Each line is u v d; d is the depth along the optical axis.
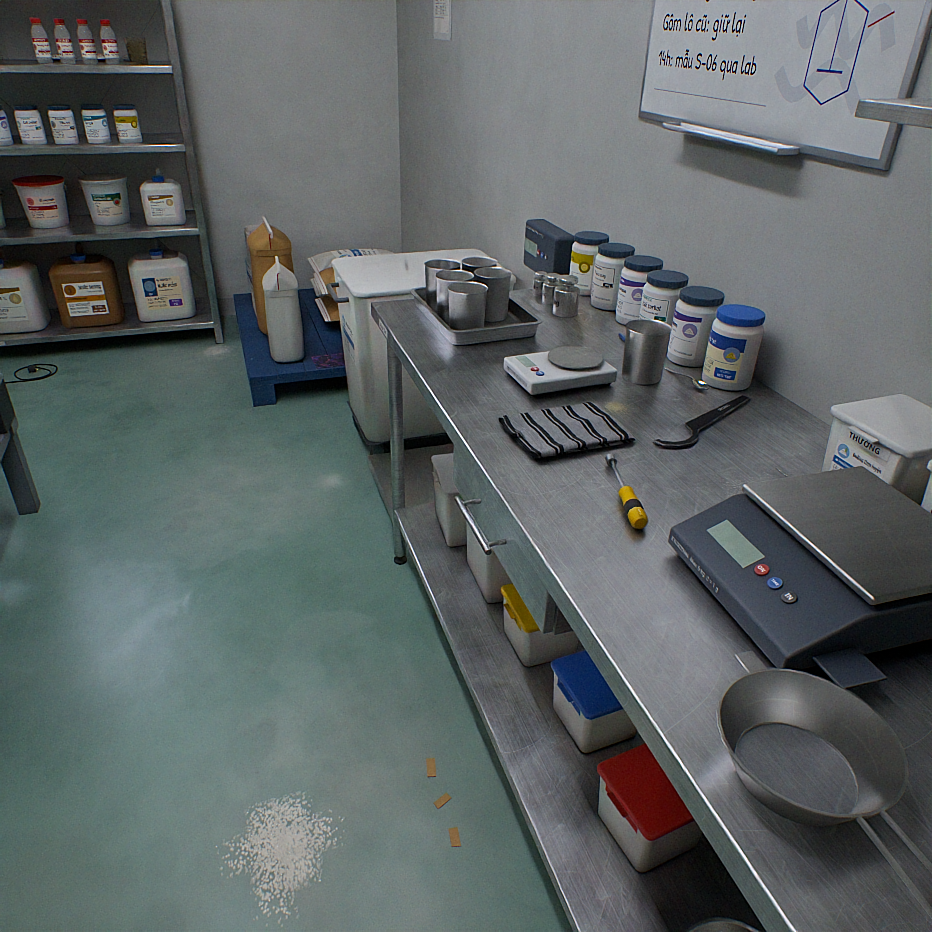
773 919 0.637
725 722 0.751
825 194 1.341
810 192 1.373
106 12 3.420
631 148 1.919
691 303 1.566
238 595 2.213
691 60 1.624
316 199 4.124
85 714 1.827
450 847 1.553
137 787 1.657
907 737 0.786
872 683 0.850
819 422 1.413
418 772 1.706
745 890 0.671
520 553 1.178
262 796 1.645
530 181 2.541
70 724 1.800
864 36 1.204
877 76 1.192
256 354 3.429
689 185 1.712
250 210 4.044
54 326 3.743
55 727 1.791
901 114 0.907
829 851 0.675
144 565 2.324
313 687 1.916
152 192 3.533
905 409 1.164
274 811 1.615
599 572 1.011
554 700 1.574
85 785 1.659
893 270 1.229
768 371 1.551
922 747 0.775
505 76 2.613
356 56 3.833
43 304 3.716
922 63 1.128
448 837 1.572
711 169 1.630
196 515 2.562
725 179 1.591
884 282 1.249
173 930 1.401
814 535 0.927
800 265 1.423
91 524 2.504
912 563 0.882
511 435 1.329
